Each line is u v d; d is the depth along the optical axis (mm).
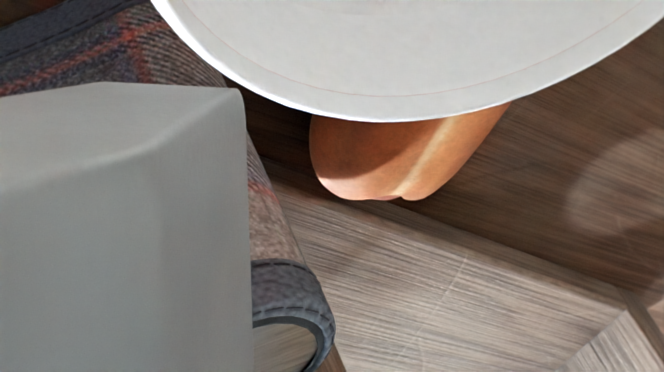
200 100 78
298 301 177
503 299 364
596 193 361
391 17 135
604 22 133
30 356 57
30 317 57
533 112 318
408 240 320
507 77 133
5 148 60
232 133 84
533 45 134
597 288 392
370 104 127
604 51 132
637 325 399
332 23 131
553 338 397
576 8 135
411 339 361
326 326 182
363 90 127
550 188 349
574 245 379
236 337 91
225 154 82
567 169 345
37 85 217
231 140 84
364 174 266
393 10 135
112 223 61
